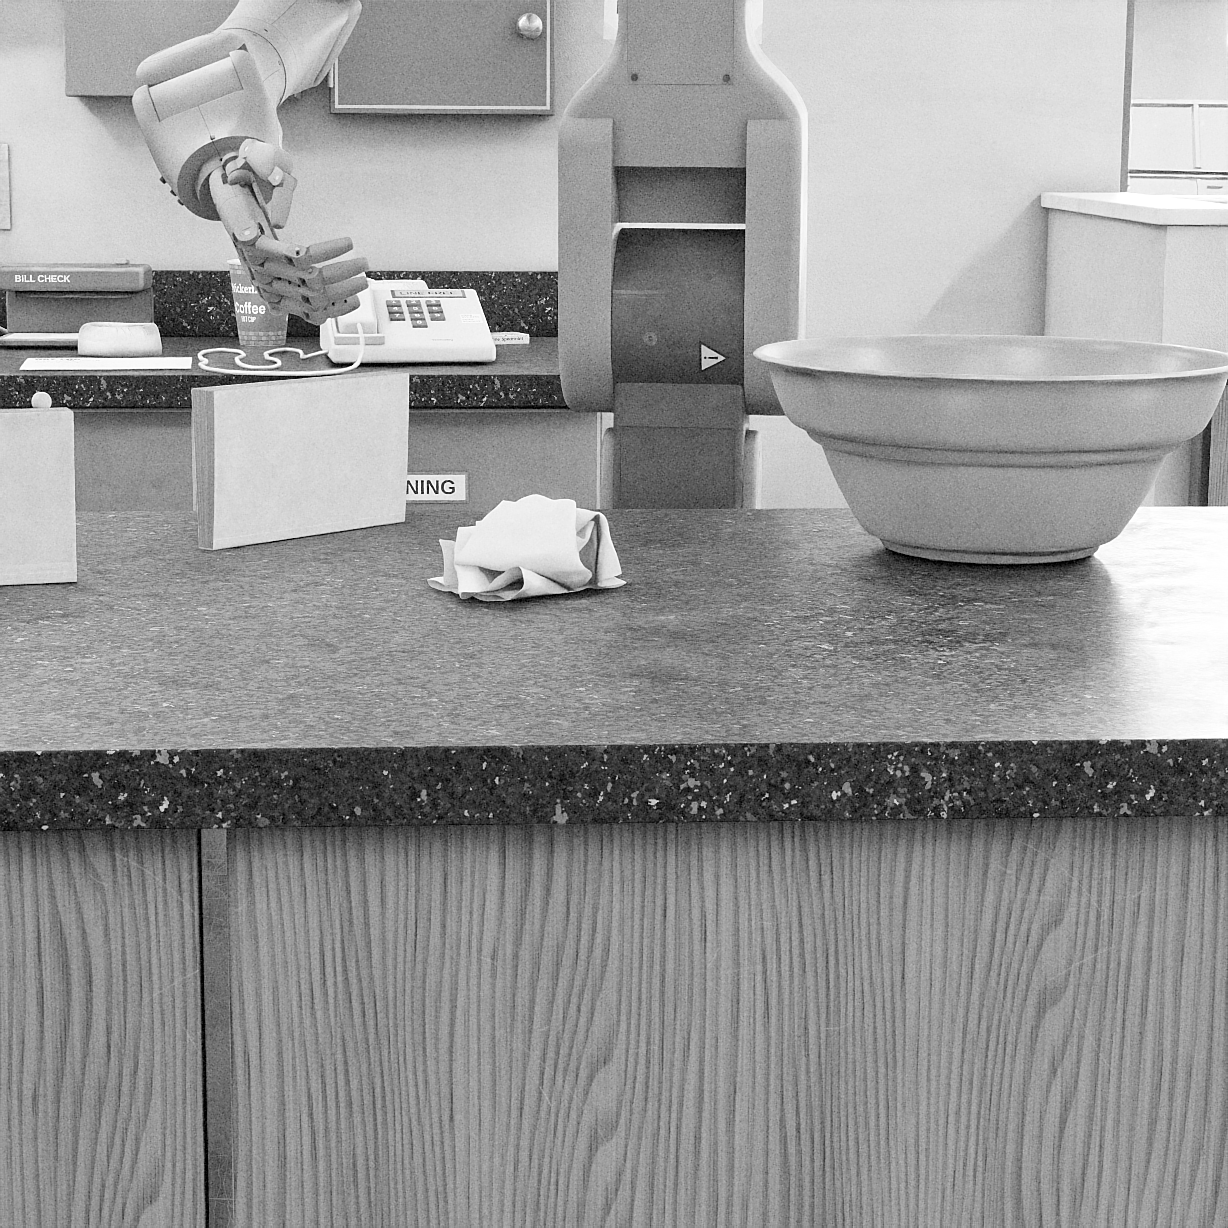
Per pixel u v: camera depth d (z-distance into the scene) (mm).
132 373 3178
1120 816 1277
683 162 2193
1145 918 1324
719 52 2164
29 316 3554
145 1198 1312
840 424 1711
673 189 2234
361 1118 1313
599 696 1355
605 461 2258
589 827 1294
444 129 3681
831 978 1317
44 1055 1295
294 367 3266
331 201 3687
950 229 3757
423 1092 1312
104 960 1289
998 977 1324
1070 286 3638
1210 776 1276
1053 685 1388
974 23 3708
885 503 1743
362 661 1436
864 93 3714
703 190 2232
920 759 1264
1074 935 1323
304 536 1849
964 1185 1342
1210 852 1320
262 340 3555
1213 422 3155
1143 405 1669
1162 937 1326
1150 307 3244
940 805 1269
